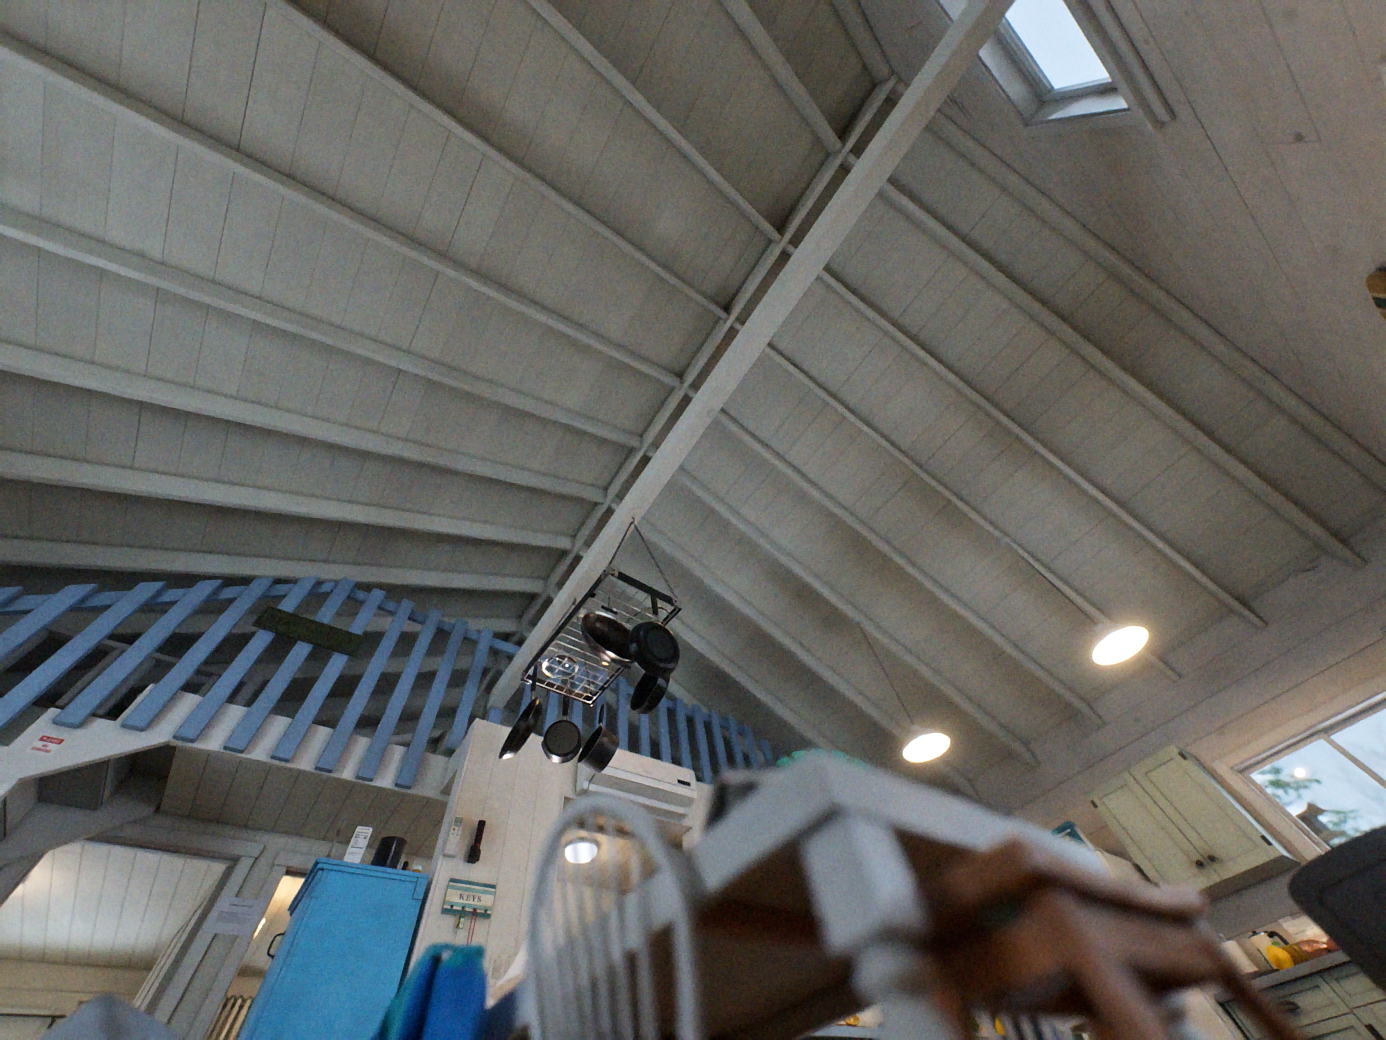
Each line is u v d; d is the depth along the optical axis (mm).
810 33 3069
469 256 3059
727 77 3029
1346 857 1354
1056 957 563
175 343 2709
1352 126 1692
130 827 2765
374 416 3463
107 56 2003
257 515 3567
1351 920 1345
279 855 3033
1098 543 4012
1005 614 4379
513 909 2481
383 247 2835
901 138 2012
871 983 553
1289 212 2144
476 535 4392
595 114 2859
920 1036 507
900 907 598
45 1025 3975
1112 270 3418
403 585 4406
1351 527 3556
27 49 1872
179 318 2646
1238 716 3654
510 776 2960
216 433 3095
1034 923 591
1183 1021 808
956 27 1931
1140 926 635
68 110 2049
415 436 3699
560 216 3136
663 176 3247
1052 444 3879
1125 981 510
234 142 2312
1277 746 3443
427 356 3350
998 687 4601
